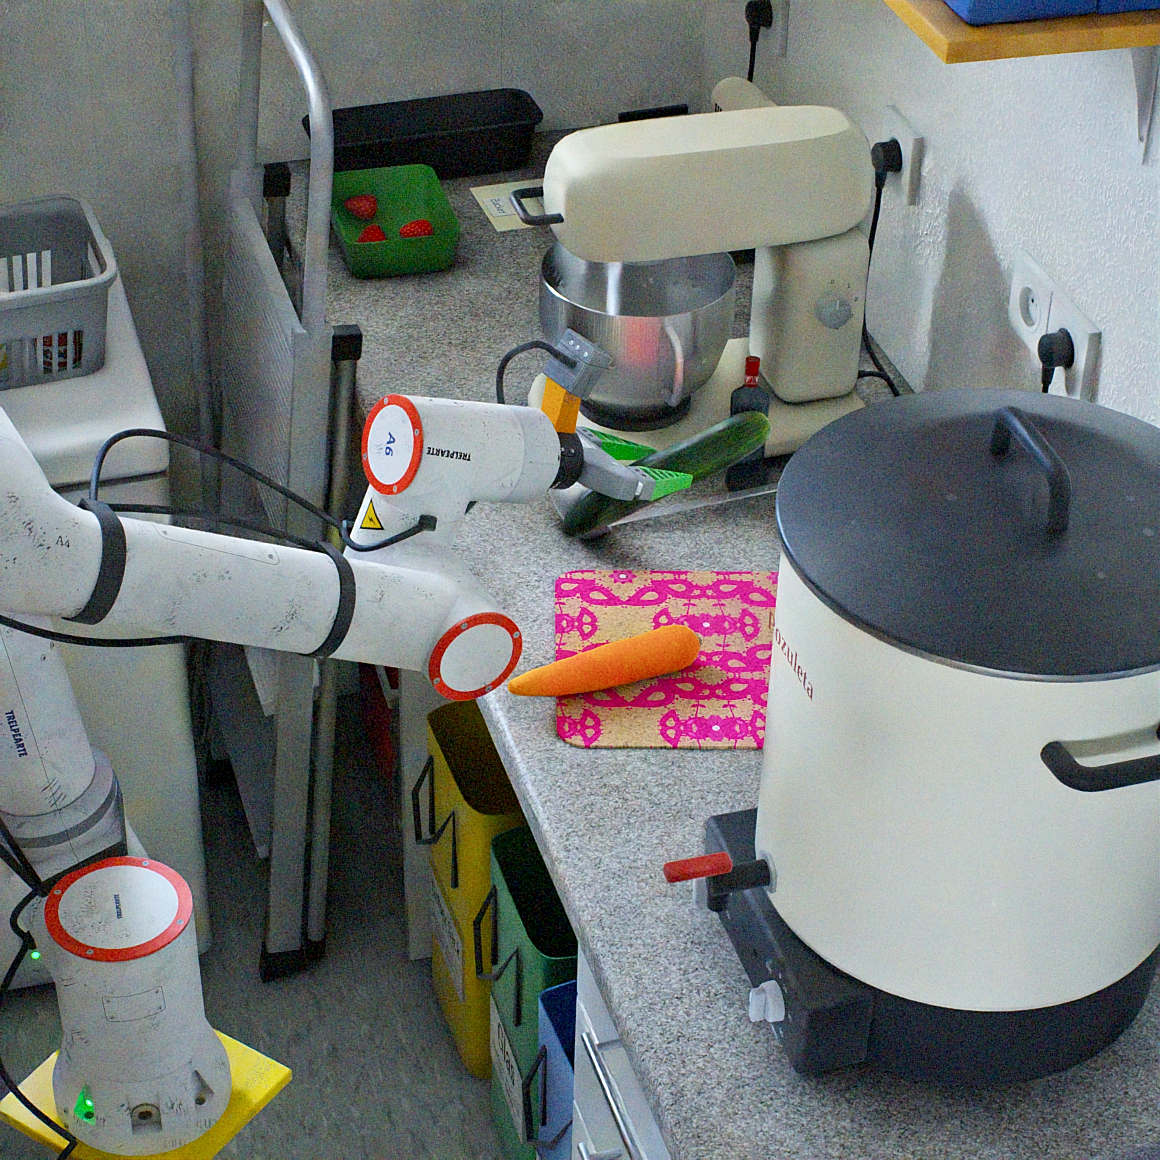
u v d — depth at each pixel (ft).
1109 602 5.488
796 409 8.681
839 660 5.671
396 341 9.226
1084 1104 6.264
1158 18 6.474
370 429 6.403
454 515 6.417
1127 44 6.455
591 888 6.884
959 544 5.602
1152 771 5.437
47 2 9.682
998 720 5.501
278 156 10.388
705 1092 6.283
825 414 8.660
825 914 6.104
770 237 8.210
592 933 6.748
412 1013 10.421
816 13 9.344
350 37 10.159
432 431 6.260
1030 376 8.061
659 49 10.607
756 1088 6.297
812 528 5.748
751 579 8.047
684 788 7.232
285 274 10.735
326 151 8.336
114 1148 6.506
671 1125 6.209
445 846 9.769
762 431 6.843
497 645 6.235
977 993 6.012
